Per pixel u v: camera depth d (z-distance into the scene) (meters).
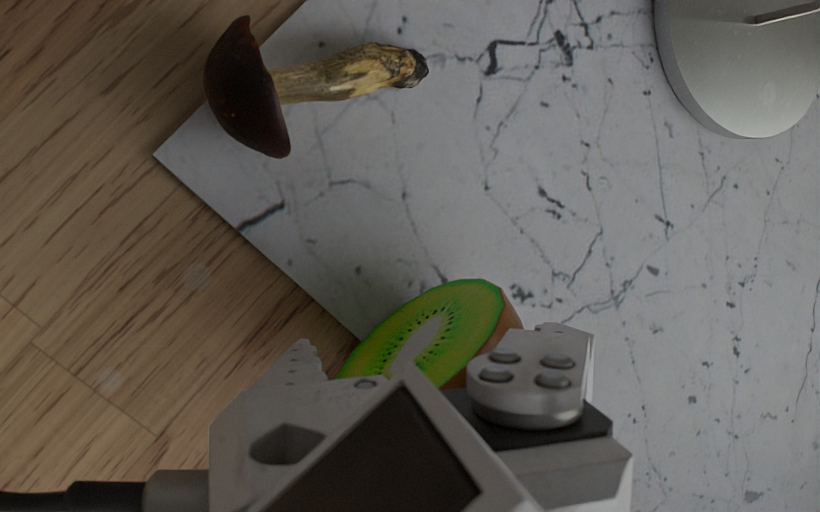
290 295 0.203
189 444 0.195
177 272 0.190
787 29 0.261
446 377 0.164
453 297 0.197
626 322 0.252
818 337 0.295
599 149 0.241
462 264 0.223
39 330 0.178
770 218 0.277
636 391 0.256
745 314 0.276
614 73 0.241
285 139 0.167
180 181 0.189
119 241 0.184
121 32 0.180
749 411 0.281
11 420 0.176
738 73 0.252
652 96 0.248
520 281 0.232
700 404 0.269
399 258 0.214
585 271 0.243
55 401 0.181
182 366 0.193
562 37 0.231
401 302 0.215
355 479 0.078
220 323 0.196
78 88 0.177
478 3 0.218
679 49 0.241
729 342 0.273
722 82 0.250
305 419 0.114
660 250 0.255
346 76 0.181
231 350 0.198
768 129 0.261
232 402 0.125
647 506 0.263
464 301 0.190
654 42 0.247
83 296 0.181
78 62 0.177
